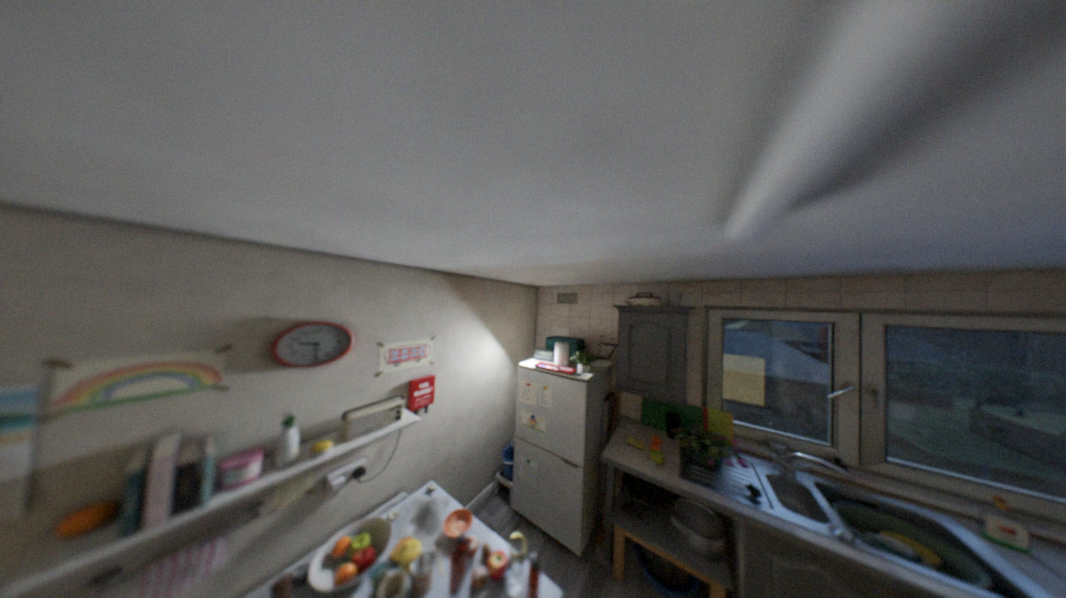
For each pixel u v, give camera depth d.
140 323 0.633
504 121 0.243
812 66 0.165
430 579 0.781
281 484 0.865
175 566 0.641
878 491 1.124
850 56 0.139
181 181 0.389
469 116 0.238
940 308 1.062
